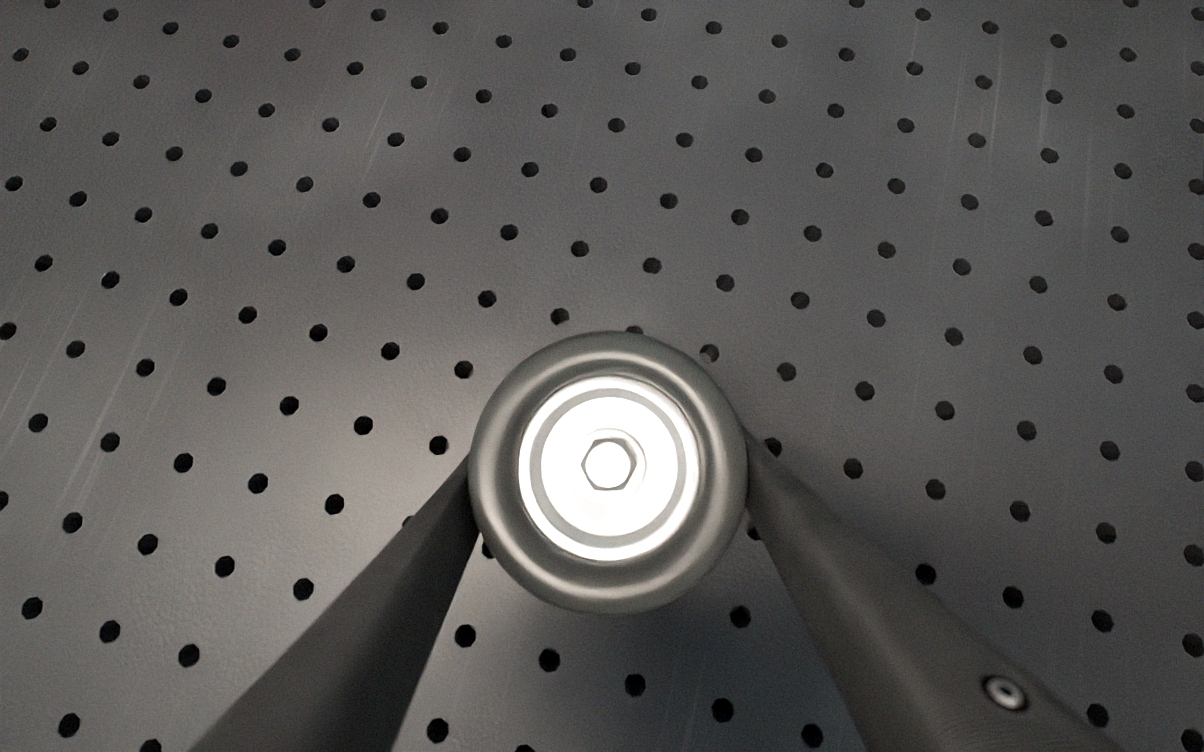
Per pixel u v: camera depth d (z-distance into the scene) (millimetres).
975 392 135
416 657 65
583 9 164
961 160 150
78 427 135
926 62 158
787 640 122
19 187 155
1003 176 149
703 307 141
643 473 94
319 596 125
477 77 158
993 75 157
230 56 161
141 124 156
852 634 53
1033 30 160
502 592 125
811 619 65
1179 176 149
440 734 122
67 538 129
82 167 153
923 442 132
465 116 155
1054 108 154
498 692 120
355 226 147
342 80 159
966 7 162
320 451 133
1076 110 154
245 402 136
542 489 94
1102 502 129
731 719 119
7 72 160
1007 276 142
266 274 144
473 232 147
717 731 118
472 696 120
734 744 118
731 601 124
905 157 151
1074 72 157
